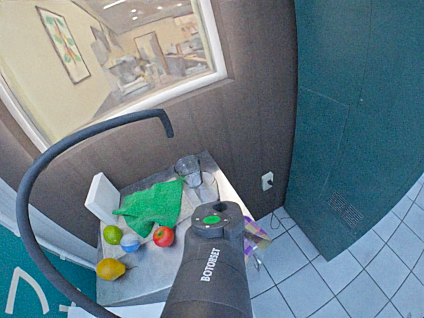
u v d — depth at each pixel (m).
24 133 0.406
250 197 1.025
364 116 0.384
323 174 0.676
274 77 0.601
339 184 0.592
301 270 0.899
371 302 0.552
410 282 0.488
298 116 0.696
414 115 0.231
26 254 0.337
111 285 0.340
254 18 0.443
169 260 0.374
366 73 0.320
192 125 0.598
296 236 1.091
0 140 0.332
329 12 0.320
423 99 0.196
